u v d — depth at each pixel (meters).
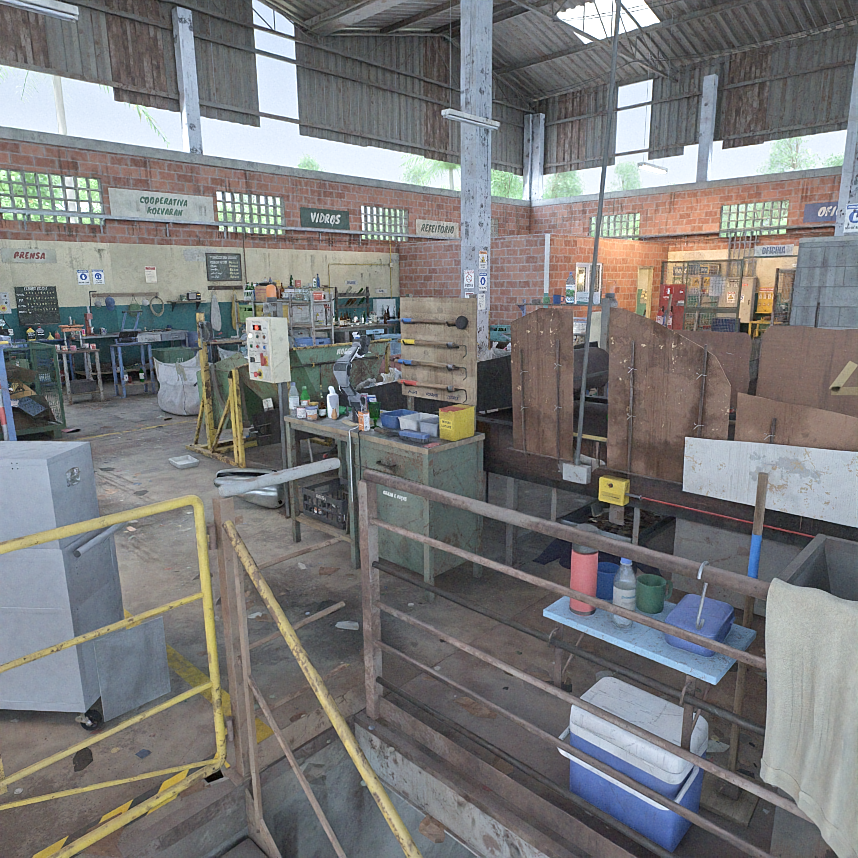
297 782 2.414
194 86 12.300
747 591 1.452
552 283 13.852
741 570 2.980
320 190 14.696
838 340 3.632
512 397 3.620
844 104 14.667
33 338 10.754
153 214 12.094
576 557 1.869
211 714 2.593
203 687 2.103
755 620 3.261
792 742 1.435
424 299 3.678
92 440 7.248
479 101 11.424
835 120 14.757
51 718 2.580
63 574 2.359
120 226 11.717
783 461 2.684
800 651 1.387
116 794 2.190
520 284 14.251
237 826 2.241
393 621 3.291
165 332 11.873
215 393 6.508
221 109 13.075
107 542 2.631
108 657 1.879
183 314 12.785
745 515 2.889
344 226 15.312
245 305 12.414
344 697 2.541
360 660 2.953
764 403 2.705
